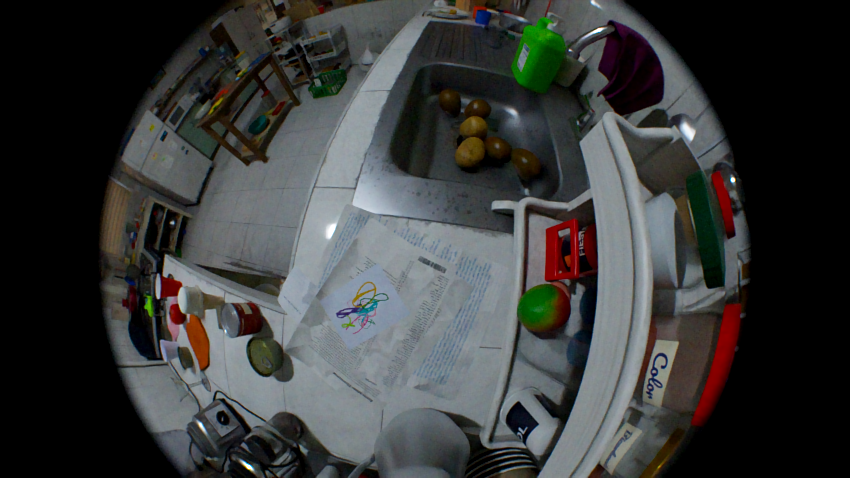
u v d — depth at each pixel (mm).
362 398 291
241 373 288
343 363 302
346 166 362
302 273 327
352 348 306
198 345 286
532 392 243
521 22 452
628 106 163
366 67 1501
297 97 1580
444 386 296
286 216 1315
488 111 478
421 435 201
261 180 1381
